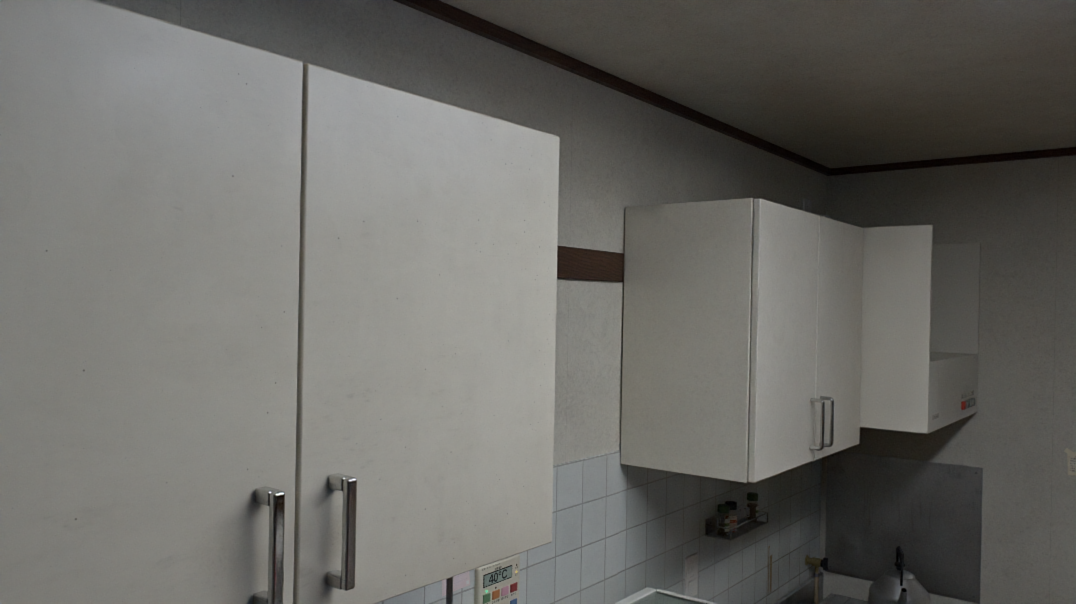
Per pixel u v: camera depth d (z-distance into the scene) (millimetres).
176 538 764
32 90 663
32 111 663
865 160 2980
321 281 887
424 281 1007
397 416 977
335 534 908
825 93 2085
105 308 710
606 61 1851
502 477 1129
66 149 684
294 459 864
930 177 2956
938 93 2065
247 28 1218
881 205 3058
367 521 943
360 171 927
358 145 924
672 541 2258
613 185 2001
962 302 2875
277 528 810
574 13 1555
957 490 2890
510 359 1138
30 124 662
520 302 1153
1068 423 2694
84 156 695
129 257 726
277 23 1258
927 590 2947
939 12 1514
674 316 1948
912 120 2356
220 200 793
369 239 939
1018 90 2023
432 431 1023
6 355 651
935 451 2938
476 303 1082
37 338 669
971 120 2342
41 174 669
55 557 682
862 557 3085
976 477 2854
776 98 2143
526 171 1159
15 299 656
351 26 1369
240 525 816
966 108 2208
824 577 3174
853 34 1642
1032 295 2760
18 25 654
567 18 1582
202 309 781
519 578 1732
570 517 1873
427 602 1521
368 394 941
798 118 2358
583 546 1916
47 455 676
